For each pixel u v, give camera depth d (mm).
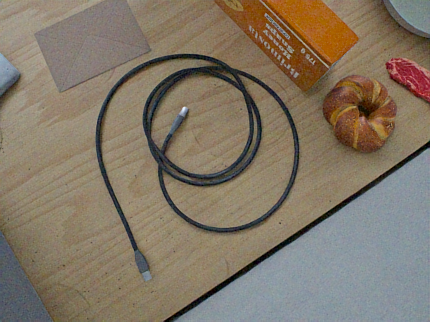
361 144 461
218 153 487
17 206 475
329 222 459
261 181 481
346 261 311
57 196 477
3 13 517
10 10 517
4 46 509
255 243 469
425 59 508
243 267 465
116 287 460
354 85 469
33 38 511
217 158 486
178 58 507
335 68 505
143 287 460
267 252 506
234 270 464
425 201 326
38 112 494
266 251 468
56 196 477
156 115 494
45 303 456
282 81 502
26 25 514
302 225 472
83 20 514
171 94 499
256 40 498
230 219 473
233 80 497
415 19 513
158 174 477
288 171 483
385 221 343
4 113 494
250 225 466
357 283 261
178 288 460
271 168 484
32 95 498
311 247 408
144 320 454
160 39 511
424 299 196
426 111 496
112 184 480
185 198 477
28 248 467
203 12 517
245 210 475
